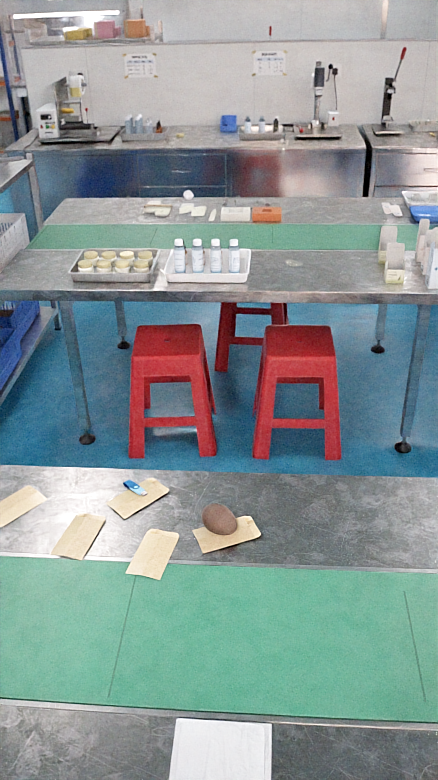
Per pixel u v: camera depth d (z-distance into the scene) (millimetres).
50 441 2931
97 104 4715
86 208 3202
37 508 1444
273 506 1431
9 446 2908
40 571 1291
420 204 3035
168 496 1466
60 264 2612
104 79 4621
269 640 1146
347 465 2740
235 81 4564
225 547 1335
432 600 1206
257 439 2752
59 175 4314
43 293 2421
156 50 4497
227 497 1459
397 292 2315
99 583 1262
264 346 2720
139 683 1083
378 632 1153
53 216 3115
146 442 2908
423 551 1310
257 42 4417
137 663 1115
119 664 1114
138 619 1190
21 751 992
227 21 6744
